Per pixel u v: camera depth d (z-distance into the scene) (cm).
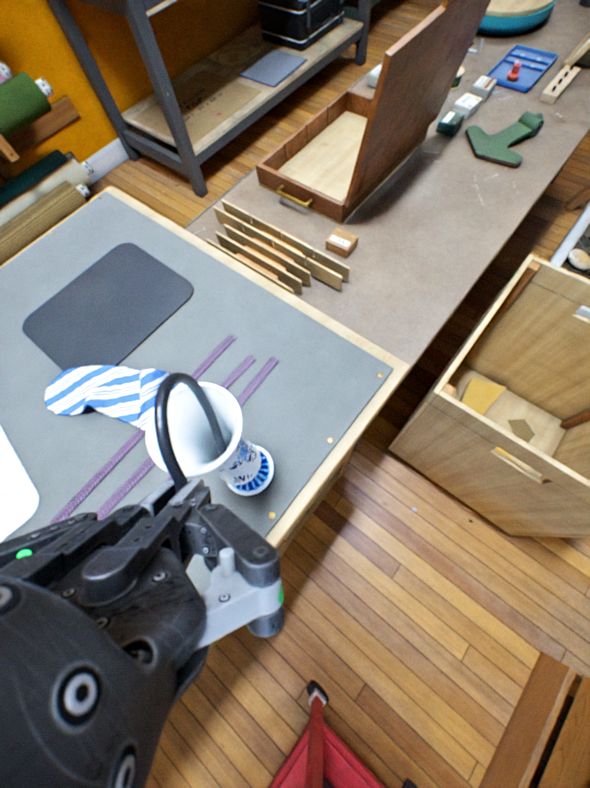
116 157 207.0
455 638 103.3
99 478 40.4
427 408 77.6
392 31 250.1
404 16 257.7
